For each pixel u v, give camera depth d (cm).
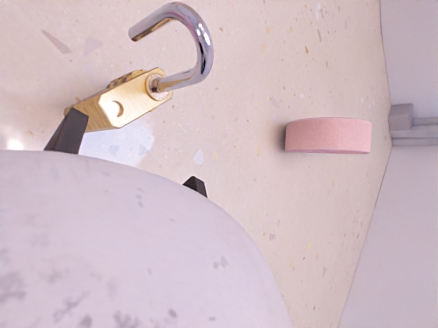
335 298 37.9
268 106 22.3
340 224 36.8
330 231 34.3
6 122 10.0
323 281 34.0
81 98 11.8
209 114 17.5
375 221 47.5
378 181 49.8
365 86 40.3
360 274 43.0
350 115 36.3
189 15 6.9
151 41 14.1
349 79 35.2
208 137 17.6
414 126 52.6
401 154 53.5
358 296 41.1
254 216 22.1
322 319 35.0
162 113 14.9
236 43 18.9
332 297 37.0
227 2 17.9
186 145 16.3
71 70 11.4
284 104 24.1
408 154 52.7
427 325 35.5
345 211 37.8
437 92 47.4
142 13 13.6
